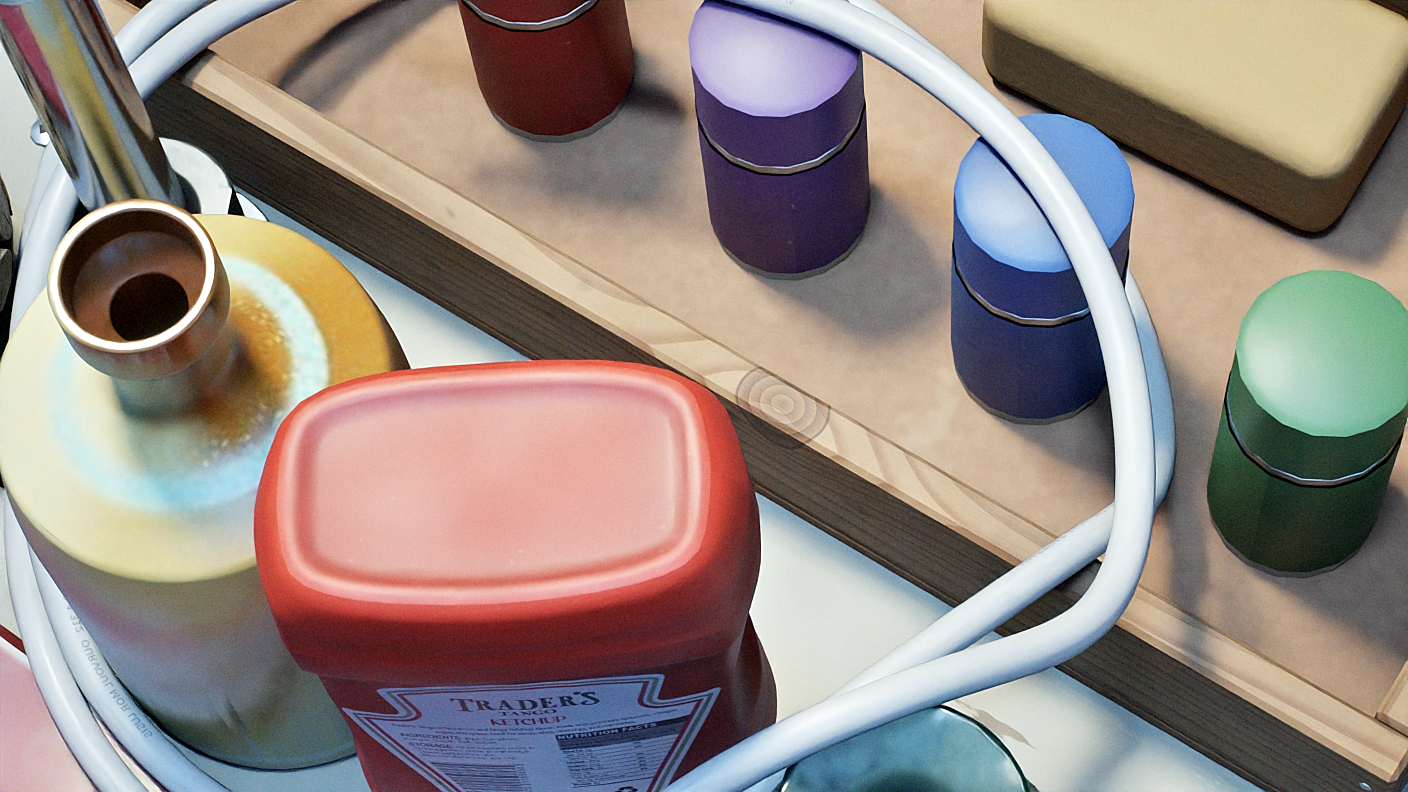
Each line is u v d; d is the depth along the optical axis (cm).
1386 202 71.6
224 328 58.4
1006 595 62.4
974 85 64.1
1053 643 56.2
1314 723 62.5
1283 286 62.6
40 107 62.3
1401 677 62.8
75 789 67.1
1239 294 70.9
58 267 56.0
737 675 59.2
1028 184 63.3
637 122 73.7
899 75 73.8
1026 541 64.5
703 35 65.8
